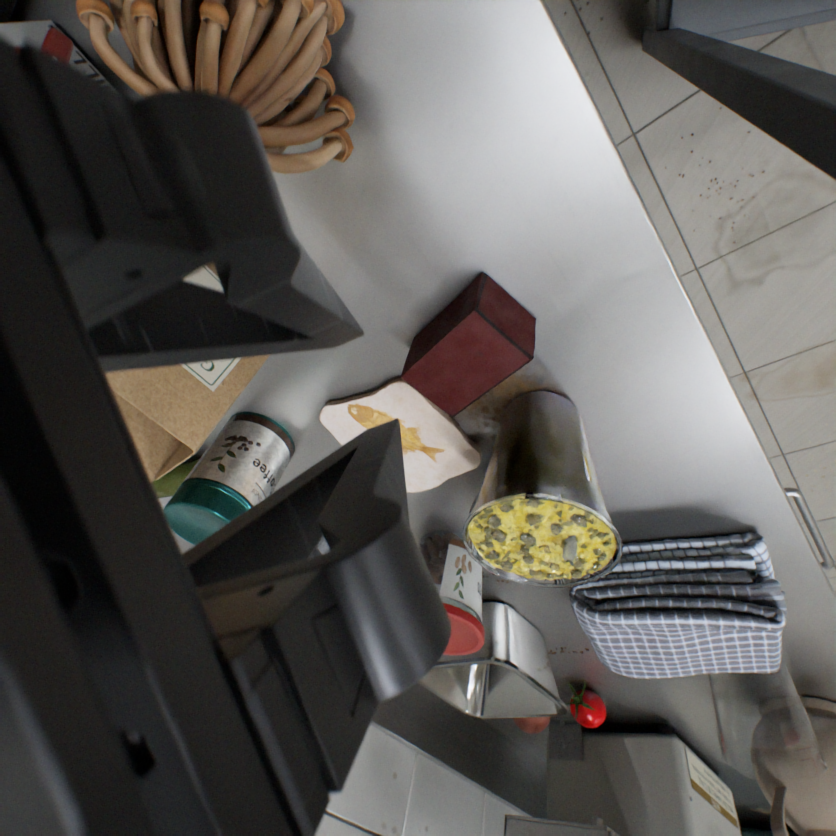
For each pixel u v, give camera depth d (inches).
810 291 40.79
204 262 2.33
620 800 27.31
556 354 13.56
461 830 30.76
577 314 12.62
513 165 10.62
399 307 13.64
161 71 8.00
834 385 45.88
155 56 8.12
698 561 16.60
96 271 2.02
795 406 48.22
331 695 2.05
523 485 10.99
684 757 27.35
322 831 23.96
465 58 9.53
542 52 9.22
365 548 2.35
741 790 33.52
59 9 10.50
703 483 15.56
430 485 18.03
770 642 16.55
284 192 12.14
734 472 14.99
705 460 14.92
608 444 15.33
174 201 2.20
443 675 24.48
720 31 27.15
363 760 27.20
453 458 16.78
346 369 15.61
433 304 13.34
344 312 4.49
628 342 12.84
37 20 10.74
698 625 15.71
